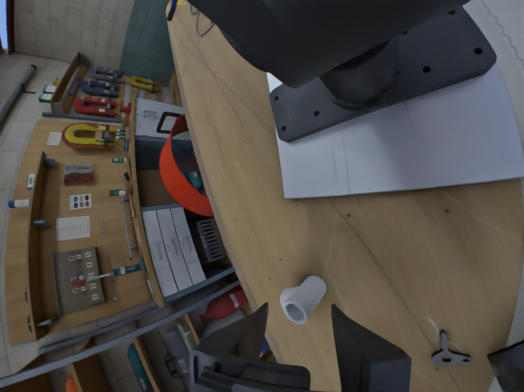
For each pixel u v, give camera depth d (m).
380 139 0.111
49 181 0.923
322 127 0.140
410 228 0.102
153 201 1.611
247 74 0.229
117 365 0.654
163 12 1.642
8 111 0.751
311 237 0.169
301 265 0.178
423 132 0.088
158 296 0.803
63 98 1.270
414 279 0.096
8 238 0.542
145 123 1.418
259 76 0.212
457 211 0.077
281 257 0.199
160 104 1.688
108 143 1.418
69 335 0.571
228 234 0.278
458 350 0.057
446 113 0.074
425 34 0.067
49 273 0.672
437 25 0.060
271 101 0.176
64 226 0.895
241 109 0.241
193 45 0.387
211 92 0.305
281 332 0.200
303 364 0.170
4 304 0.371
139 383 0.594
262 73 0.208
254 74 0.219
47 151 0.981
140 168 1.668
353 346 0.057
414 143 0.093
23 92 0.899
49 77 1.183
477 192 0.067
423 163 0.090
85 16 1.137
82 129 1.252
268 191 0.211
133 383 0.634
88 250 0.912
